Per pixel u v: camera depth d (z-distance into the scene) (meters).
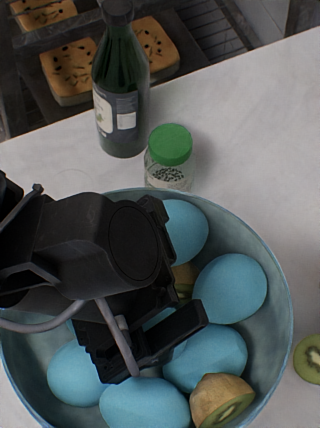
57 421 0.831
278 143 1.211
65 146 1.207
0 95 1.328
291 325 0.817
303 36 1.300
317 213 1.160
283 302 0.847
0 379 1.051
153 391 0.799
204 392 0.791
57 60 1.654
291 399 1.042
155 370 0.883
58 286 0.626
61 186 1.177
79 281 0.615
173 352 0.787
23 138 1.213
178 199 0.892
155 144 1.087
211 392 0.787
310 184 1.181
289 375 1.056
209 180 1.183
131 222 0.620
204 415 0.785
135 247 0.617
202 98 1.246
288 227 1.150
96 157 1.199
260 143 1.211
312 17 1.500
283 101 1.245
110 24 1.011
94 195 0.603
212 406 0.782
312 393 1.046
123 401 0.797
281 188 1.178
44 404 0.839
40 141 1.211
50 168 1.190
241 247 0.891
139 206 0.630
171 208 0.845
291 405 1.039
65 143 1.209
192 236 0.843
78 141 1.211
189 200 0.888
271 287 0.869
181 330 0.712
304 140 1.214
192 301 0.710
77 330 0.753
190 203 0.872
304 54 1.284
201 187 1.178
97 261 0.600
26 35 1.273
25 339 0.869
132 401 0.794
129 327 0.715
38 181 1.181
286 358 0.802
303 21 1.497
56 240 0.598
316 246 1.137
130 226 0.618
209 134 1.218
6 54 1.261
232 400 0.784
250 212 1.160
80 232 0.589
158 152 1.081
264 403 0.783
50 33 1.275
